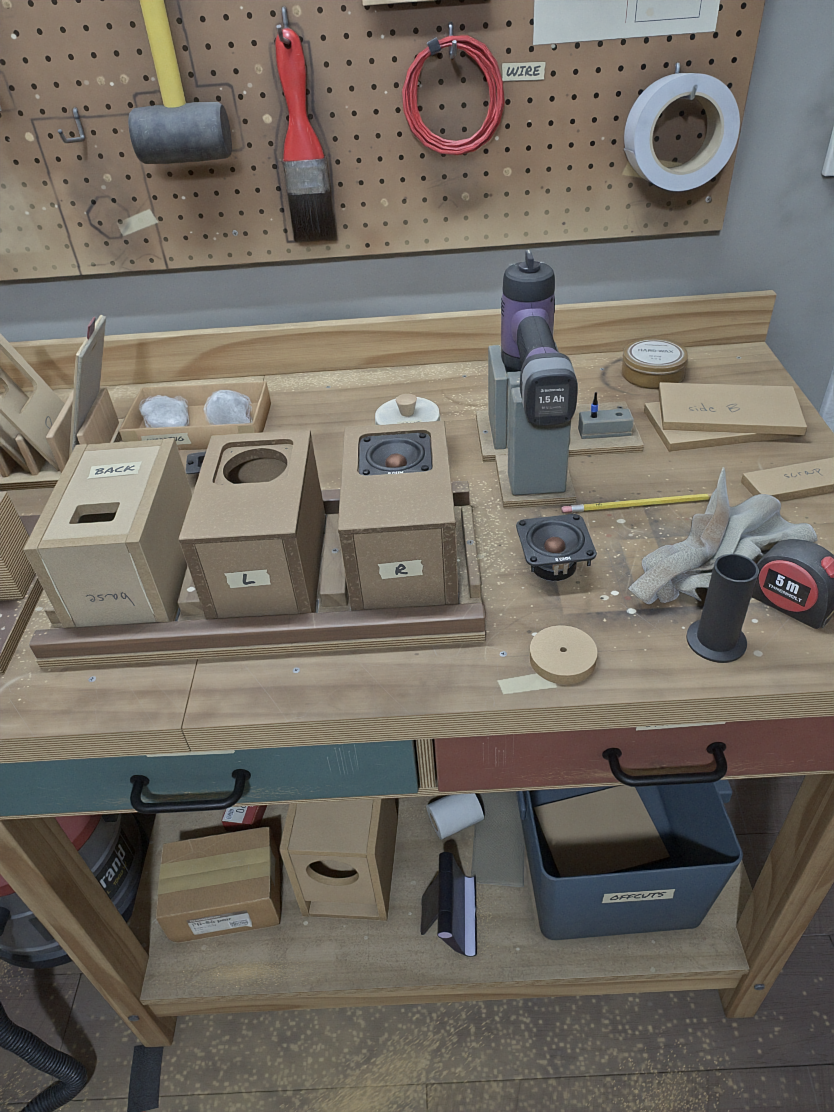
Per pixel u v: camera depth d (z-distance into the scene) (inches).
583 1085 48.34
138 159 37.61
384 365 44.82
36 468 38.00
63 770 30.34
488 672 28.09
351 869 49.03
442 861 48.15
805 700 26.91
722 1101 47.31
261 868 48.37
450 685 27.76
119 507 28.41
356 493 28.15
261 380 44.68
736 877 49.81
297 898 48.02
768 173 39.71
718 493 31.82
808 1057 48.70
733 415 37.52
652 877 41.94
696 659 27.96
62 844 38.47
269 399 42.34
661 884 42.65
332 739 27.69
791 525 32.54
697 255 42.34
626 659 28.15
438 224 39.94
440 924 45.44
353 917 49.18
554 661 27.67
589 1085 48.32
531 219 39.89
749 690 26.83
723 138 35.05
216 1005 47.95
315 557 30.88
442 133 37.20
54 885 37.45
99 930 41.87
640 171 36.16
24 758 27.98
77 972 55.10
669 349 41.93
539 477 34.19
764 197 40.46
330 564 30.94
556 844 51.43
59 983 54.59
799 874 38.41
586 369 43.41
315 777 31.07
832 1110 46.66
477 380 43.24
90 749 27.73
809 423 38.31
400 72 35.53
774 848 41.20
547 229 40.24
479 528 33.97
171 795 31.65
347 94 36.05
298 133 36.39
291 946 48.31
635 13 34.27
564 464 33.78
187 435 39.24
